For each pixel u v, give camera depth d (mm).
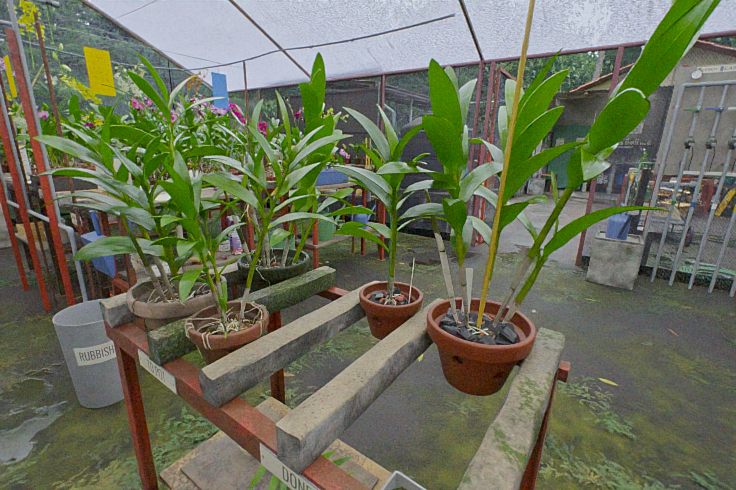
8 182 2305
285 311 2349
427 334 619
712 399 1599
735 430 1422
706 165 2736
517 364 662
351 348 1930
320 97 859
